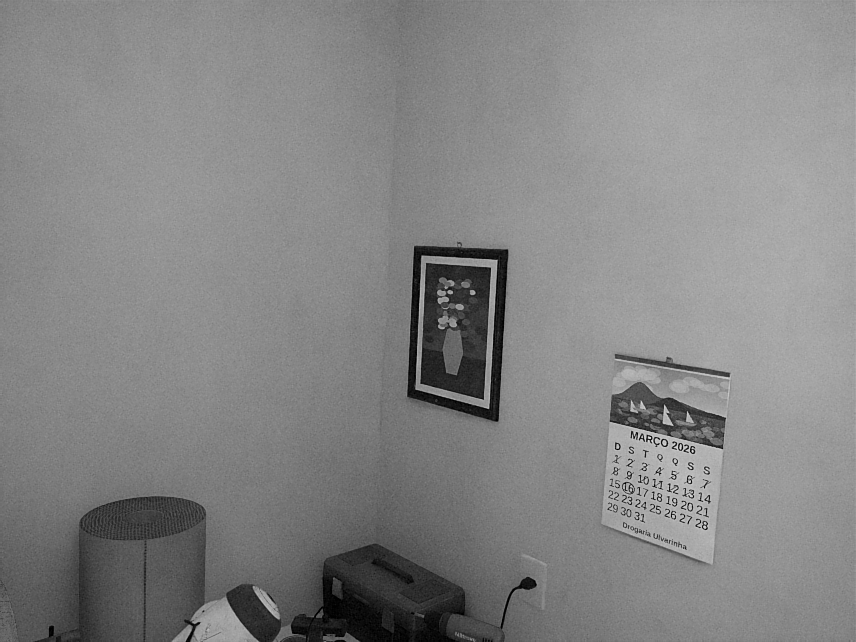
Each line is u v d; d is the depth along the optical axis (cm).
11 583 160.9
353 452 223.4
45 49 155.0
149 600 151.9
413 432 218.0
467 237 199.3
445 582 198.9
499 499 192.5
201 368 186.7
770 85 138.0
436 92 207.2
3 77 150.2
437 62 206.6
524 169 183.7
